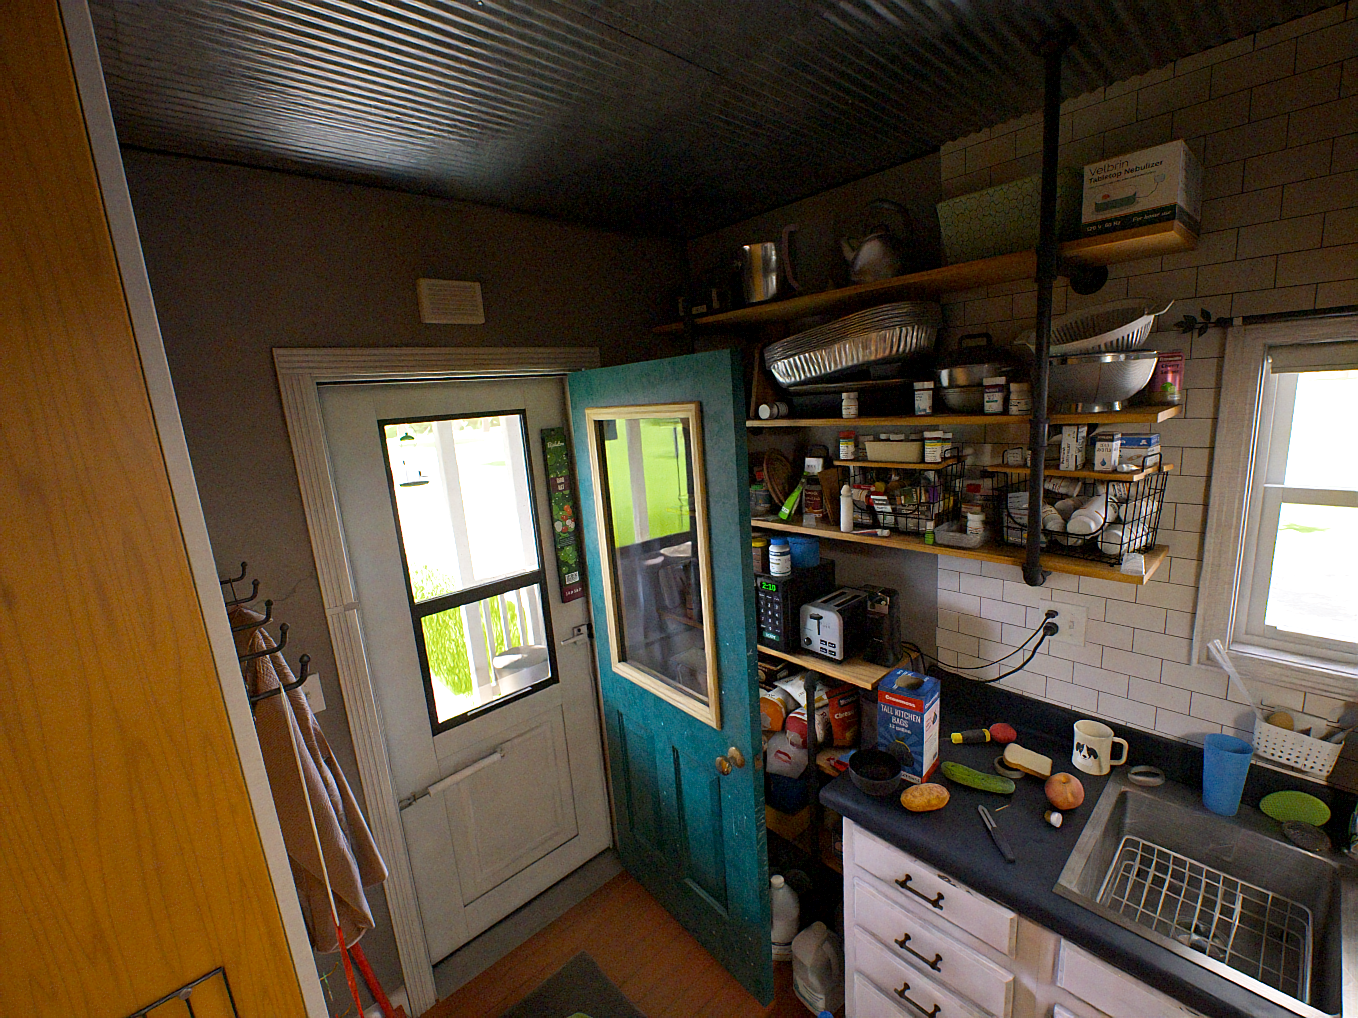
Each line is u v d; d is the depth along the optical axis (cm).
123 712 46.8
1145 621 142.6
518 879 223.6
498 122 127.0
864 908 145.4
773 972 194.1
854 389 164.4
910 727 145.9
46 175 41.1
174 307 132.1
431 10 89.8
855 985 153.2
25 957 44.1
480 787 209.9
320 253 150.4
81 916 46.2
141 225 127.0
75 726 45.0
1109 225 111.7
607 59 105.7
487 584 203.9
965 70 118.9
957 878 123.2
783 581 185.5
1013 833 129.6
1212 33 109.2
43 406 42.2
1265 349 118.2
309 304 149.9
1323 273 110.4
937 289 155.3
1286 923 120.3
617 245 211.8
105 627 45.6
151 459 46.6
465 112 121.9
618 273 213.3
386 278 161.5
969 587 173.9
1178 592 136.6
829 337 157.1
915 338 149.9
